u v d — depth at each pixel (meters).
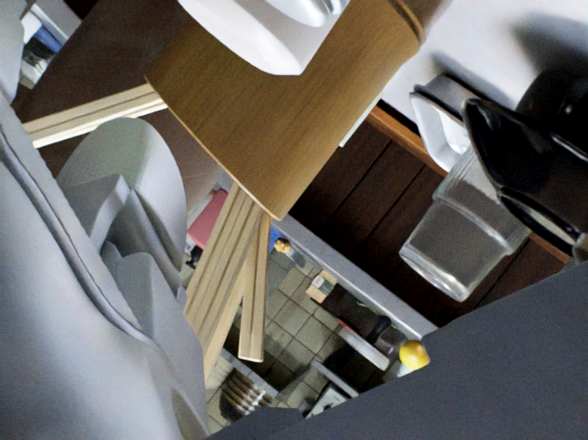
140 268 0.190
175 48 0.619
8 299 0.092
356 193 2.960
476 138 0.649
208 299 0.613
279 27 0.422
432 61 0.790
